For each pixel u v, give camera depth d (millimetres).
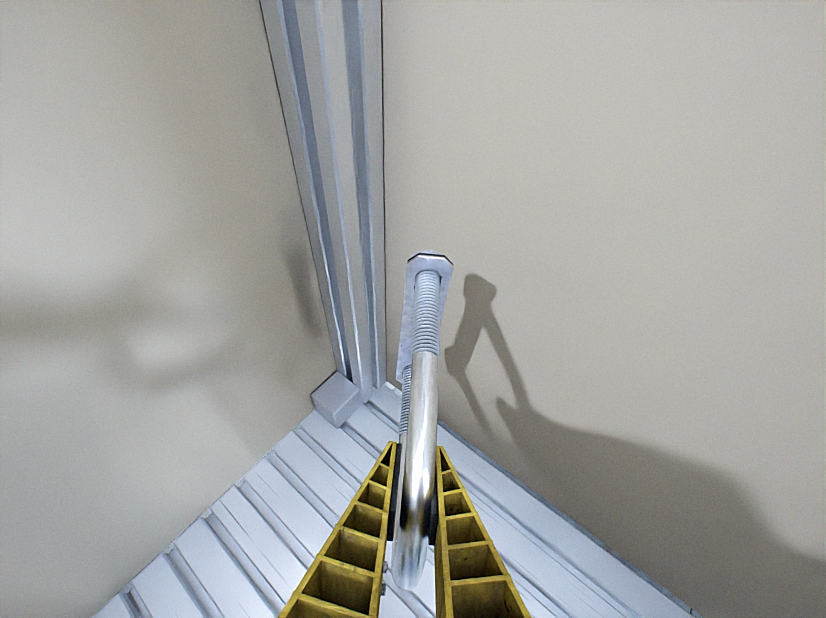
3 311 144
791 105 105
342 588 86
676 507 234
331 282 282
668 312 164
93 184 146
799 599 213
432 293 151
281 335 289
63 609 250
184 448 266
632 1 114
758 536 205
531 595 294
